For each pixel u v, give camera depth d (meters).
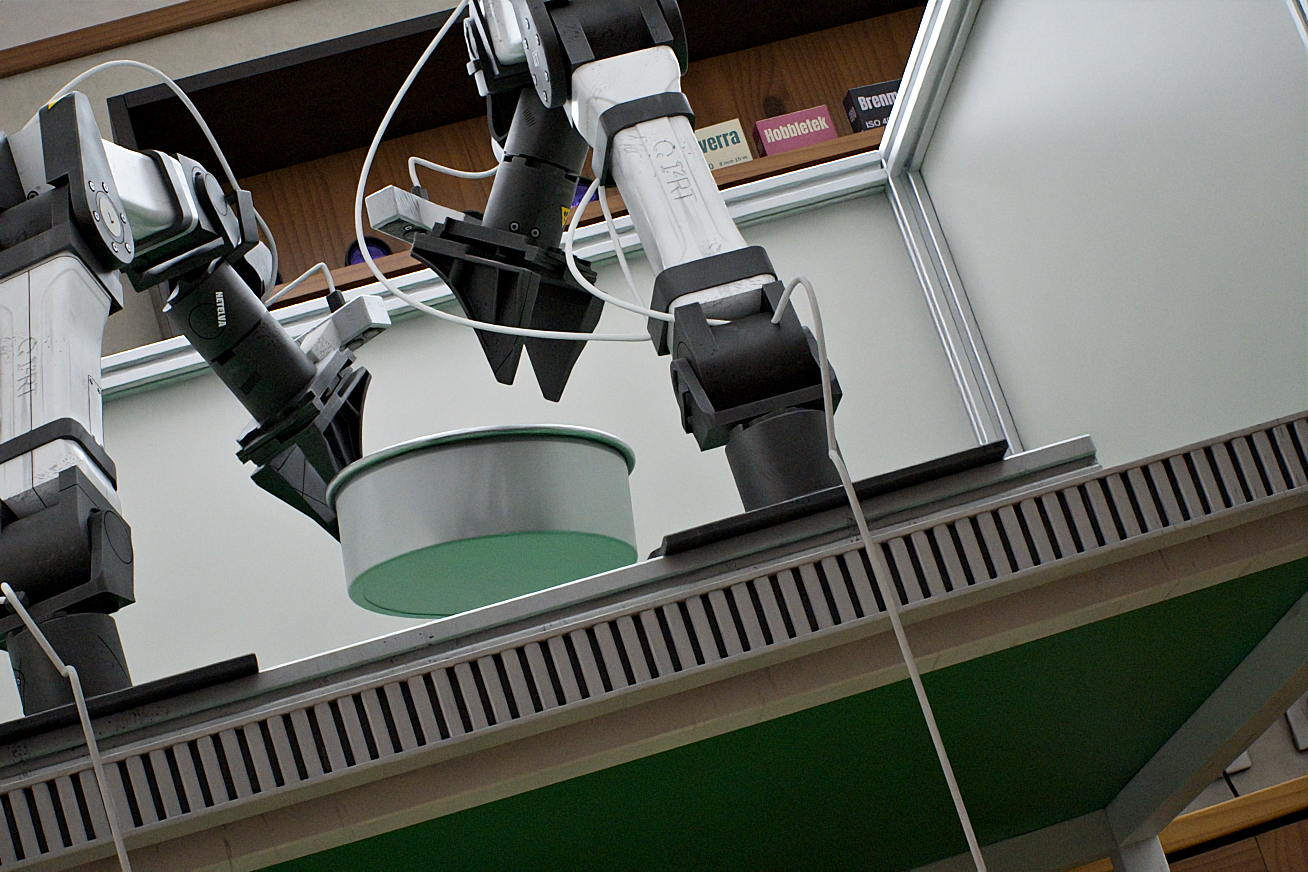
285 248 3.342
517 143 2.189
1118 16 2.207
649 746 1.657
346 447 2.222
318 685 1.649
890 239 2.822
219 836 1.612
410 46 3.194
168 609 2.665
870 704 1.918
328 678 1.650
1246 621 2.057
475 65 2.182
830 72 3.458
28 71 3.401
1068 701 2.117
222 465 2.710
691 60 3.443
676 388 1.831
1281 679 2.113
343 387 2.237
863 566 1.642
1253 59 1.987
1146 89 2.194
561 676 1.610
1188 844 2.749
